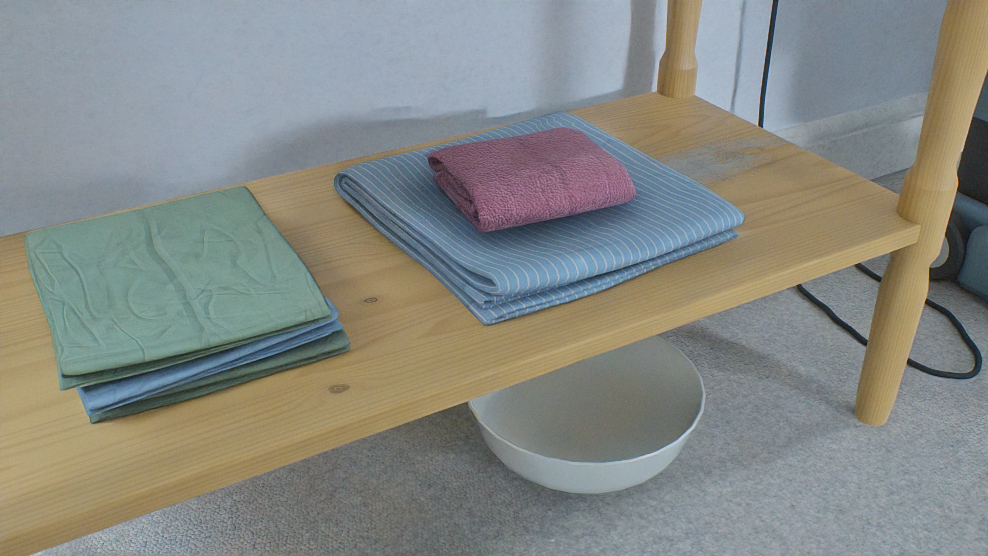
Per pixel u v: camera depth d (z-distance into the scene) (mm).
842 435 1002
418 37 1029
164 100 926
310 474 952
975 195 1237
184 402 668
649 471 872
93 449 627
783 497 926
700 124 1084
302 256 836
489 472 955
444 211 857
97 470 610
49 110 878
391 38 1014
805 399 1052
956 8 794
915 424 1016
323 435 645
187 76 926
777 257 835
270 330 668
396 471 956
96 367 623
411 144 1085
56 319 673
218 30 921
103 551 868
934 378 1083
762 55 1293
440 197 879
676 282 800
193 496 615
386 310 765
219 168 985
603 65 1168
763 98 1265
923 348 1132
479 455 976
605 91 1188
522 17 1081
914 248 898
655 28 1182
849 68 1391
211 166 979
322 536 883
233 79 950
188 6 897
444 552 867
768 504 918
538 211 796
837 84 1393
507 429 977
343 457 973
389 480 945
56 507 583
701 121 1092
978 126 1208
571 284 779
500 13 1065
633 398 1014
